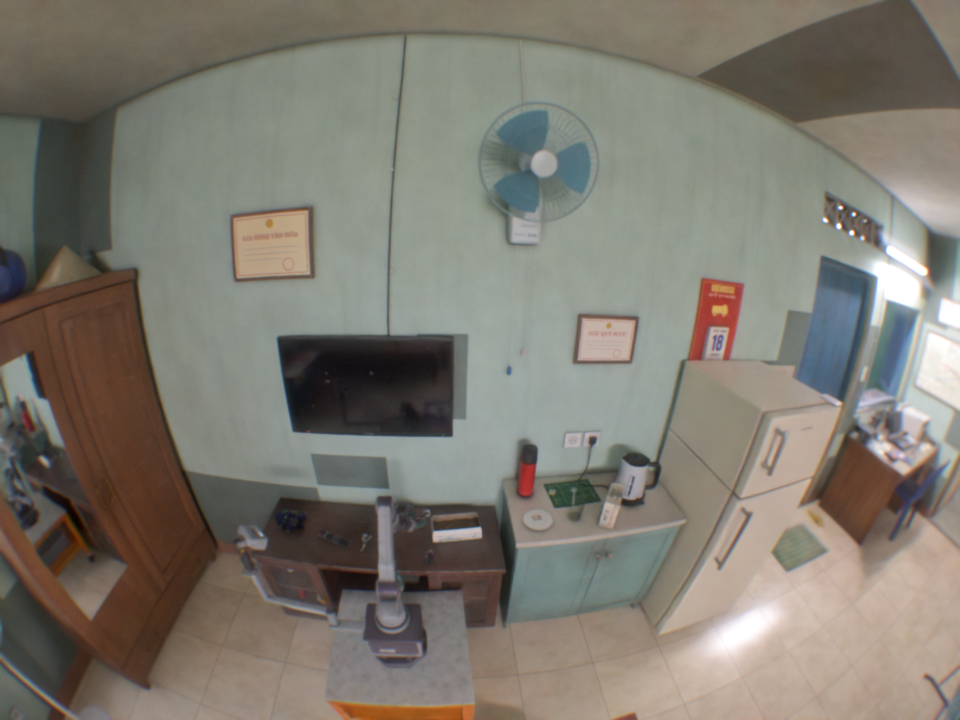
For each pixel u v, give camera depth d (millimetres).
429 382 1441
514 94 1173
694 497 1382
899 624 726
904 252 1491
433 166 1251
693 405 1461
